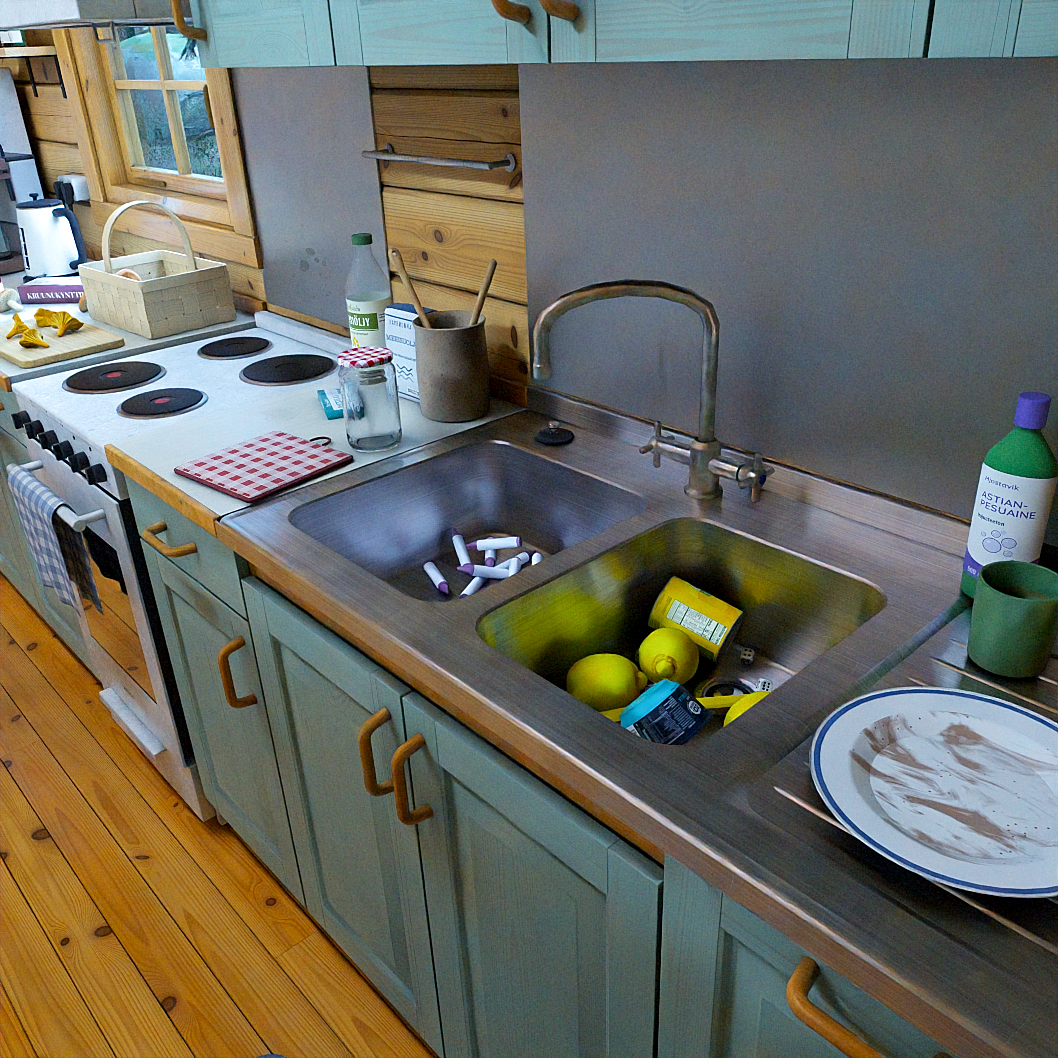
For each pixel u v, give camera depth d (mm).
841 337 1184
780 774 840
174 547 1463
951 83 993
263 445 1524
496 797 1026
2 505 2488
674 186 1293
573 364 1558
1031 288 1002
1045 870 710
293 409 1709
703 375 1262
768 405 1300
